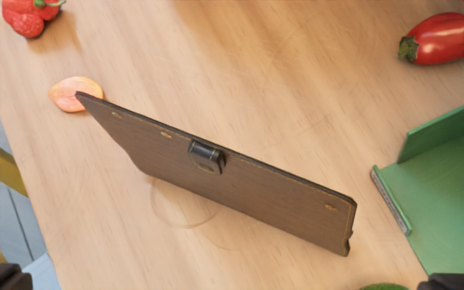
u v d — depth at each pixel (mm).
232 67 476
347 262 413
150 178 454
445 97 444
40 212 456
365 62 462
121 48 496
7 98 494
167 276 427
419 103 445
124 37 499
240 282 419
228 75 474
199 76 477
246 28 486
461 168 422
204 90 472
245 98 465
